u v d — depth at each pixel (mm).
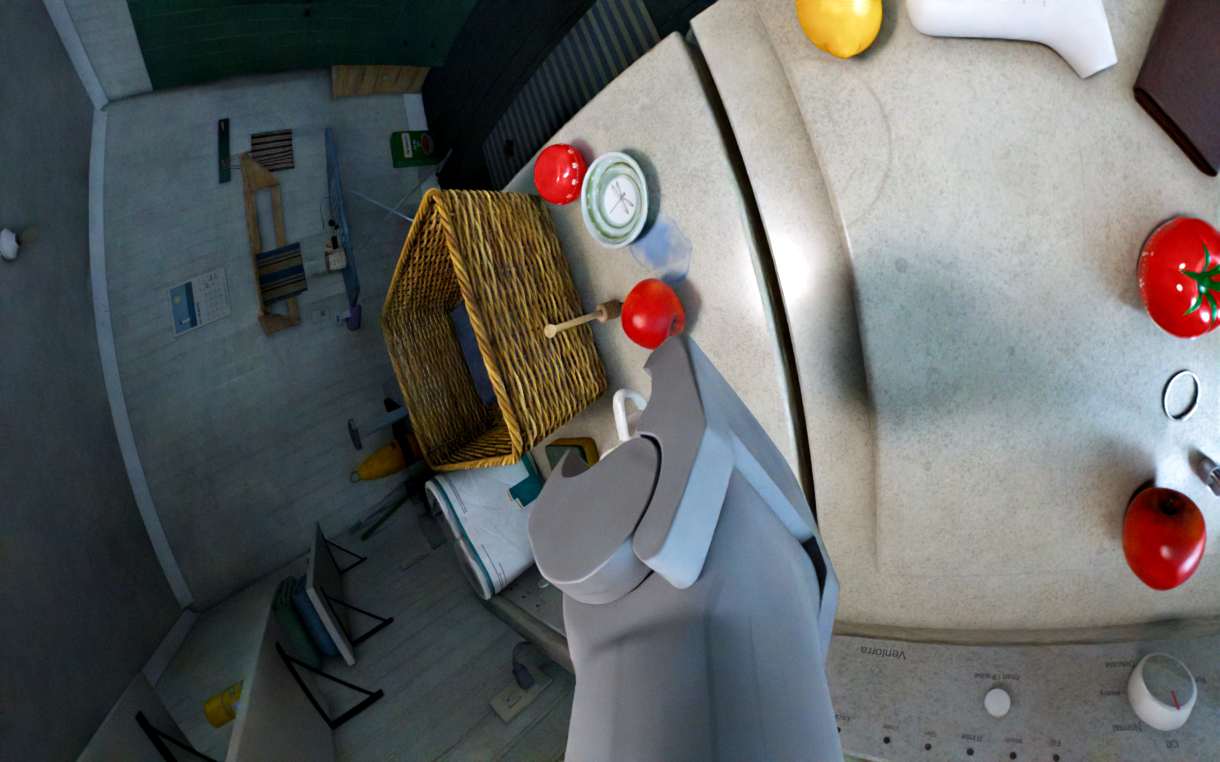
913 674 233
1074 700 99
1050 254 126
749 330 340
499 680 587
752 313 332
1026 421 163
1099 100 66
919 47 144
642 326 341
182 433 1146
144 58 508
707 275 352
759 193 290
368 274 2069
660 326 339
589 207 404
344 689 594
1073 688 106
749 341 343
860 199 217
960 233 172
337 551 1521
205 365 1276
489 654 664
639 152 355
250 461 1448
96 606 397
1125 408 98
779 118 254
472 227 368
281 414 1617
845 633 327
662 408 105
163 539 974
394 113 2175
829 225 258
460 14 1609
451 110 2086
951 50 129
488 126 1872
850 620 336
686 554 68
